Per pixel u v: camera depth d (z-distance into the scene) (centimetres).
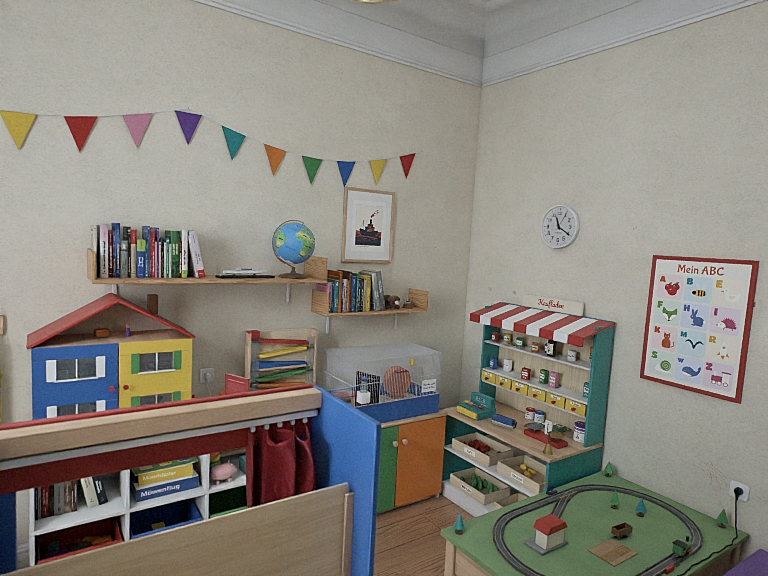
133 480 257.2
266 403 115.3
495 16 358.5
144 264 253.5
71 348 228.2
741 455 250.4
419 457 337.5
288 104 306.2
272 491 119.0
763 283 241.6
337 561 112.3
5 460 90.1
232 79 286.2
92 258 231.9
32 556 223.5
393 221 357.1
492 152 382.9
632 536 237.7
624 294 298.3
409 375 363.3
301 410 120.6
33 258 244.0
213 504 303.3
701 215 263.3
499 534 231.8
